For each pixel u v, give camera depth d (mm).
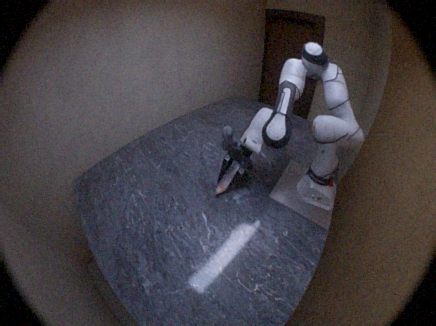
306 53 388
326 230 494
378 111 743
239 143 953
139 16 526
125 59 664
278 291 350
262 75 2138
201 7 773
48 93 354
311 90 1713
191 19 805
